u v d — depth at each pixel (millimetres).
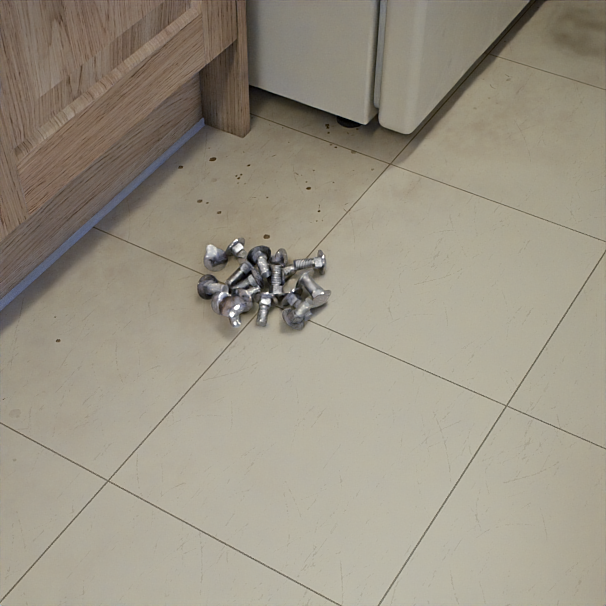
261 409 1142
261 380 1168
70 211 1286
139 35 1159
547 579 1002
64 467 1099
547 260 1279
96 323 1229
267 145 1434
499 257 1284
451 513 1051
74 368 1186
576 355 1180
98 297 1256
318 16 1317
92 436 1124
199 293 1236
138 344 1207
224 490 1075
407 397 1148
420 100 1344
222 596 998
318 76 1382
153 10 1156
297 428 1124
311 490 1073
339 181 1382
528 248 1293
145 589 1005
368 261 1285
